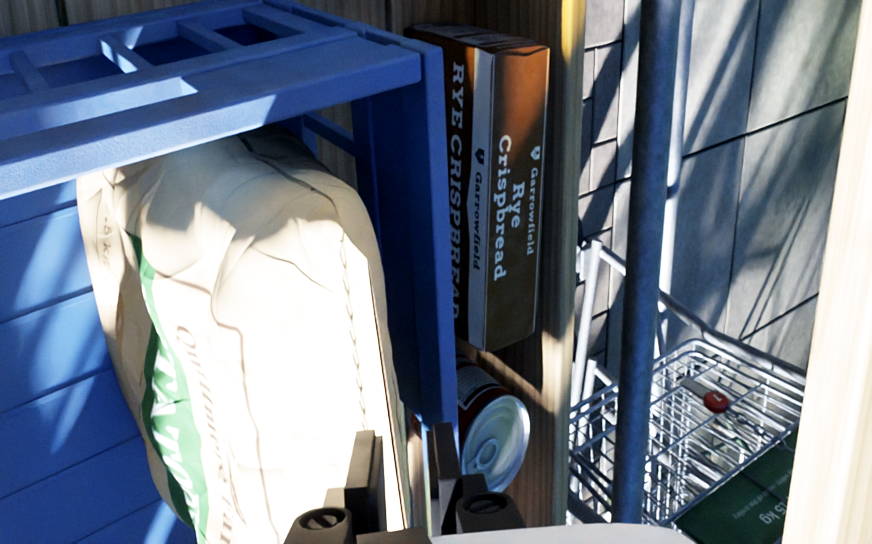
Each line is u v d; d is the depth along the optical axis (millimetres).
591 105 1927
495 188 549
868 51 252
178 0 504
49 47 432
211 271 319
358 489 155
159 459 424
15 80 450
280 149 365
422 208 383
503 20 615
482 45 534
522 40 555
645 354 819
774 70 2363
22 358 491
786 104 2451
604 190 2038
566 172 589
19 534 518
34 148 268
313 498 312
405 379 450
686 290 2381
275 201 298
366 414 273
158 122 288
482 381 644
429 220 380
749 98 2334
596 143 1982
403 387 455
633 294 801
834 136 2684
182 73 349
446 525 156
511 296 587
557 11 560
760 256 2591
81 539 544
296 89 317
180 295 333
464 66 545
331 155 600
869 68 252
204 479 387
